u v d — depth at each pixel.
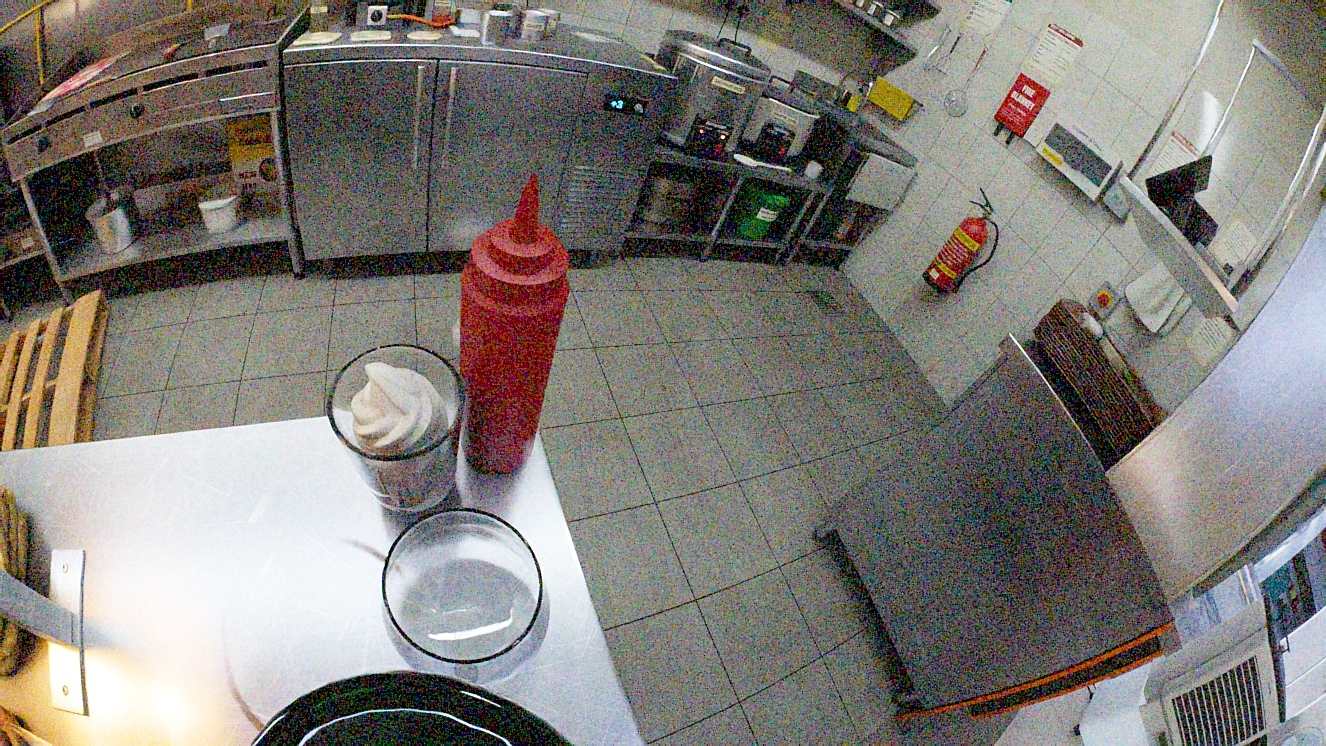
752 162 1.827
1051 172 1.441
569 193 1.552
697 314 1.935
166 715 0.129
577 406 1.448
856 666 1.133
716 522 1.331
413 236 1.434
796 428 1.684
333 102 0.969
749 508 1.396
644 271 2.020
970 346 1.991
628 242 2.135
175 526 0.202
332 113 0.992
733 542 1.303
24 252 0.602
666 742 0.893
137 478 0.204
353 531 0.257
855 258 2.594
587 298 1.789
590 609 0.278
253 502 0.239
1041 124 1.416
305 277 1.418
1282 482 0.237
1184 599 0.454
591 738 0.225
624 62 1.275
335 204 1.212
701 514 1.334
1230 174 0.642
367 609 0.231
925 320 2.219
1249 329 0.315
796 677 1.076
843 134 1.964
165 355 1.019
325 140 1.042
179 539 0.199
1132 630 0.490
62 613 0.109
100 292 0.908
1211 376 0.393
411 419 0.219
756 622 1.158
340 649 0.210
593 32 1.570
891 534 1.094
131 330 0.999
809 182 1.943
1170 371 1.068
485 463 0.307
